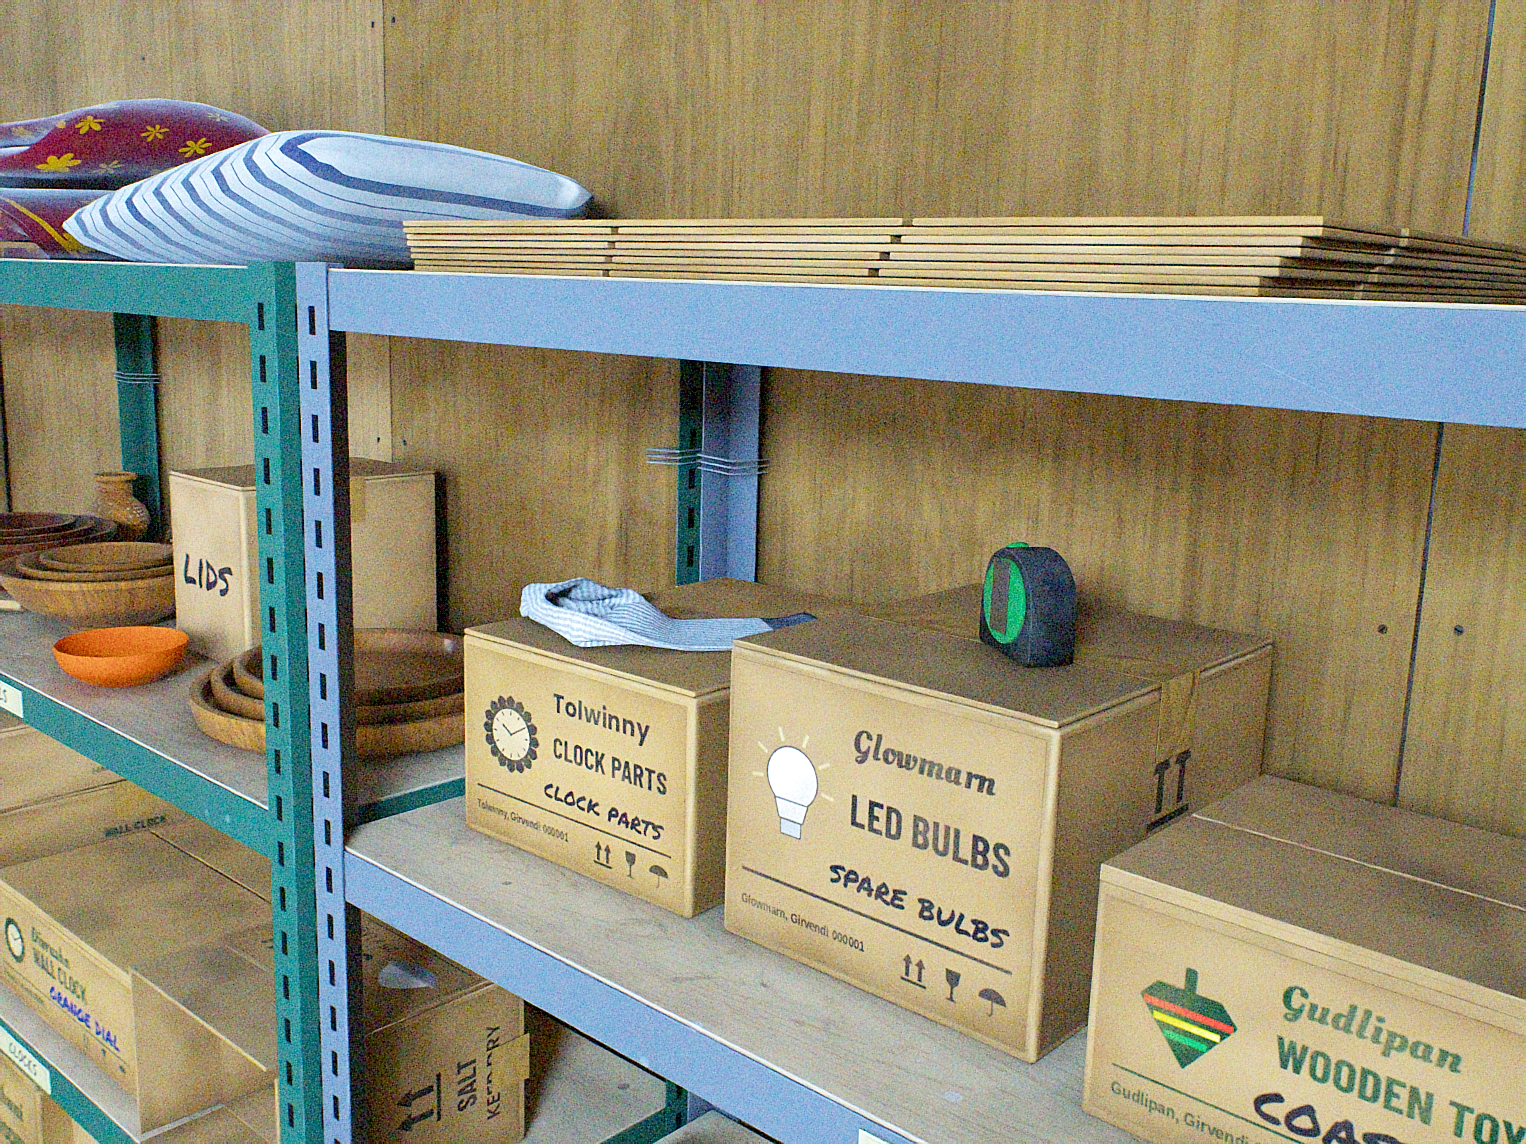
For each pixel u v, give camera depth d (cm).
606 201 146.0
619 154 143.9
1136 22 105.6
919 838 83.1
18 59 236.1
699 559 140.7
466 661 108.8
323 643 104.9
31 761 173.5
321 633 104.9
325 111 178.0
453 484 169.7
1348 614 100.6
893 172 121.8
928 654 89.2
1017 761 77.9
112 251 140.5
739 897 93.9
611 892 100.9
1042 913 78.2
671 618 110.7
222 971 136.7
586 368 151.3
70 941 154.8
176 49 200.8
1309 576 102.1
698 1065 83.2
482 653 107.4
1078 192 110.5
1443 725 97.2
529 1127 145.6
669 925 96.0
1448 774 97.4
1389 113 94.7
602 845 101.4
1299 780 104.5
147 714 137.5
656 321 77.9
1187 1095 71.2
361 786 120.1
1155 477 109.1
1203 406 105.9
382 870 103.9
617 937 94.0
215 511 152.1
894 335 67.3
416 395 172.5
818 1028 83.3
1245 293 57.5
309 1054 115.8
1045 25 110.6
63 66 225.3
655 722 96.3
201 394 208.4
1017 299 62.6
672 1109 150.5
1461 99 91.7
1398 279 66.1
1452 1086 62.4
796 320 71.2
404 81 166.3
